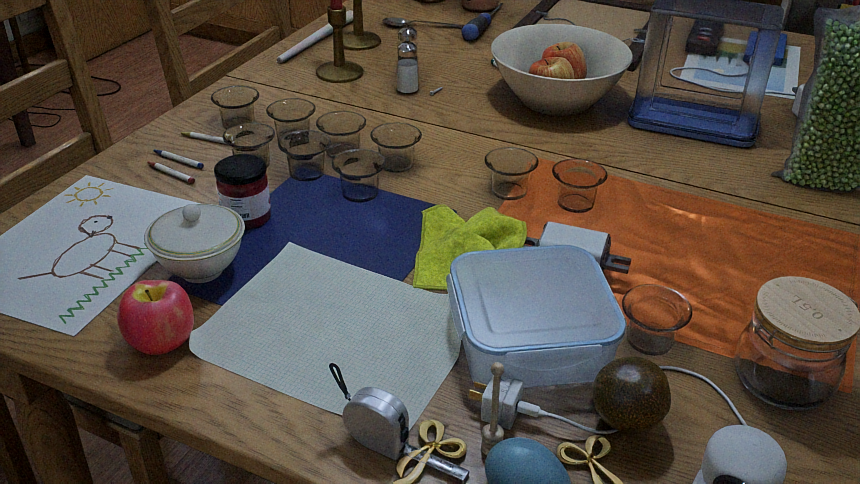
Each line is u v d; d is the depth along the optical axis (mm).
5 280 995
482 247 996
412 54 1381
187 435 817
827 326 797
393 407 766
